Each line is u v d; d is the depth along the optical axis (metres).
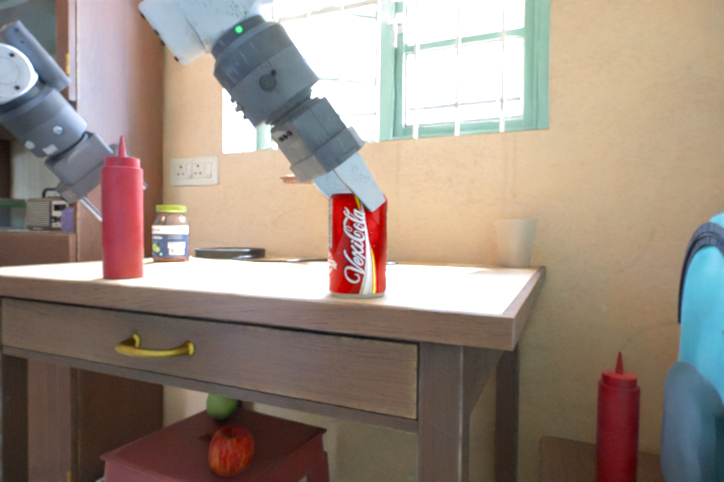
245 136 1.467
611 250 0.972
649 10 0.938
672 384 0.655
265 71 0.443
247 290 0.561
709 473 0.530
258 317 0.513
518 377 1.006
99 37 1.260
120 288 0.600
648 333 0.948
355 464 1.221
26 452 0.800
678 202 0.923
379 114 1.351
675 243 0.926
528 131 1.035
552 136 1.015
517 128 1.197
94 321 0.669
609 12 0.967
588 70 0.984
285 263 1.012
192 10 0.430
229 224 1.377
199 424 0.886
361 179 0.484
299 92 0.455
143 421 1.414
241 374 0.564
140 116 1.385
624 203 0.961
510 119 1.217
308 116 0.459
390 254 1.172
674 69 0.922
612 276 0.972
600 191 0.979
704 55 0.902
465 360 0.465
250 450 0.708
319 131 0.464
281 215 1.302
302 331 0.530
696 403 0.562
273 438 0.830
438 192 1.120
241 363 0.563
